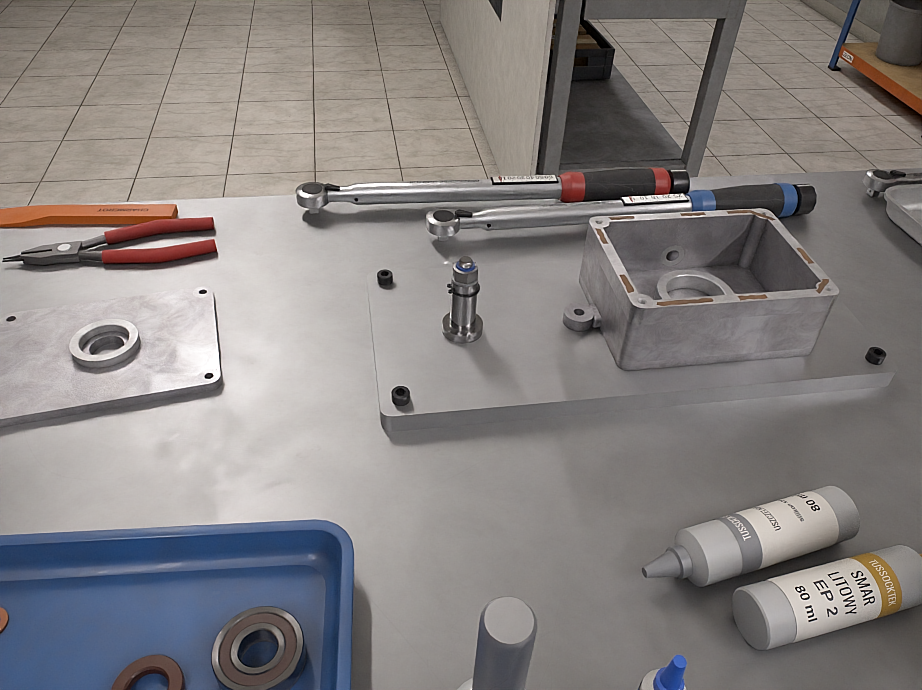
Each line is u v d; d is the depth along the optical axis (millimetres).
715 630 421
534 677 396
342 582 405
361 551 449
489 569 443
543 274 644
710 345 553
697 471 507
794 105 3224
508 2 2337
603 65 2776
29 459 489
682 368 561
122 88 3042
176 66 3237
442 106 3052
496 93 2610
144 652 392
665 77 3397
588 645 411
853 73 3542
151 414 523
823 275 557
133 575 425
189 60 3294
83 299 615
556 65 2046
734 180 820
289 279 648
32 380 532
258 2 3923
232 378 554
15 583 418
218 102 2987
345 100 3053
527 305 610
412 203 753
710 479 502
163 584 422
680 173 761
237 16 3747
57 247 651
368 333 599
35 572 422
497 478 495
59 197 2398
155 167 2571
